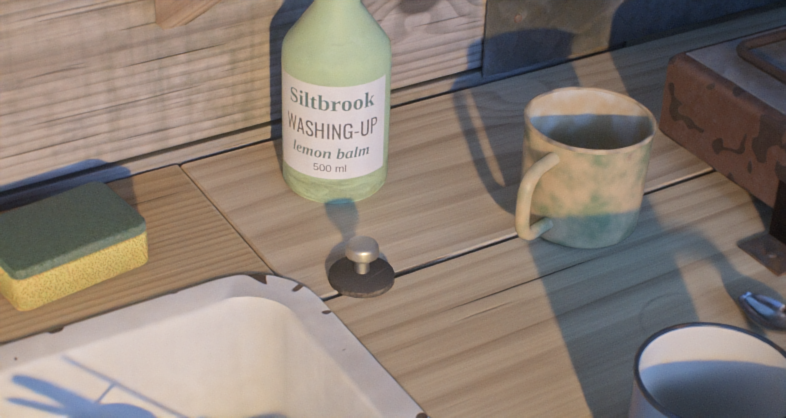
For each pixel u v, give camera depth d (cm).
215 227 91.6
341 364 79.8
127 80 93.5
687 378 73.2
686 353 72.3
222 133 100.2
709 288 87.7
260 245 90.0
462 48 108.2
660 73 112.9
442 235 91.8
